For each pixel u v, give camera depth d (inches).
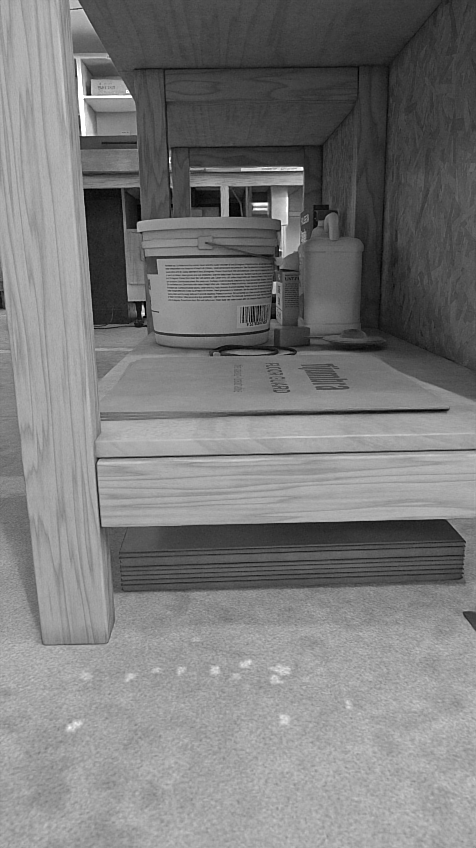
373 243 59.56
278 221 48.28
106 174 132.98
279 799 17.87
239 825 17.06
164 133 56.69
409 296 51.23
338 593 28.87
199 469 23.48
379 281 60.47
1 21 19.59
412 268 50.25
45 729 20.71
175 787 18.33
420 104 47.35
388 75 55.98
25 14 19.56
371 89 56.18
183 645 25.14
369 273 60.26
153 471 23.46
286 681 22.88
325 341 51.40
